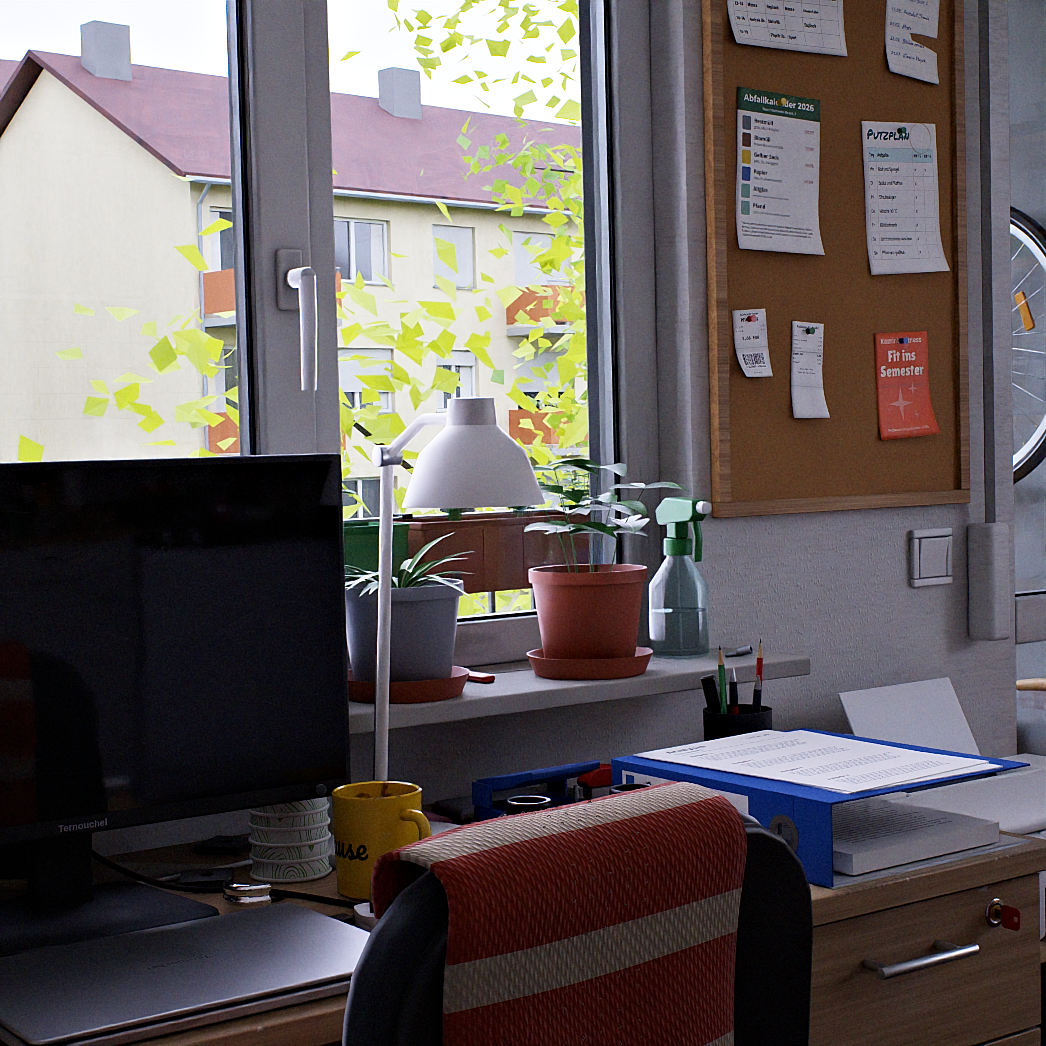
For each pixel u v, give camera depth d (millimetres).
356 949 1444
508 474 1666
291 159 2048
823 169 2452
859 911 1666
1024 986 1825
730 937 1135
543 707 2018
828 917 1643
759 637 2419
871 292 2510
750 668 2195
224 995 1332
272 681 1687
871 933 1697
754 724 2072
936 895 1725
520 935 1015
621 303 2357
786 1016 1200
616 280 2364
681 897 1100
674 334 2360
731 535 2386
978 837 1801
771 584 2429
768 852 1166
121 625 1600
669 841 1096
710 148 2331
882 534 2549
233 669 1663
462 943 990
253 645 1674
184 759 1637
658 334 2387
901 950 1721
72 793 1577
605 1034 1064
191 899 1636
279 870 1743
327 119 2096
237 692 1666
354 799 1659
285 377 2050
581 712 2250
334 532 1721
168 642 1626
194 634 1640
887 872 1714
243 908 1651
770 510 2399
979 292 2654
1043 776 2383
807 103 2430
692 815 1122
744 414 2380
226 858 1853
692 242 2336
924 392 2574
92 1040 1262
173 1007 1306
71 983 1371
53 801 1567
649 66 2368
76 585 1575
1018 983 1820
